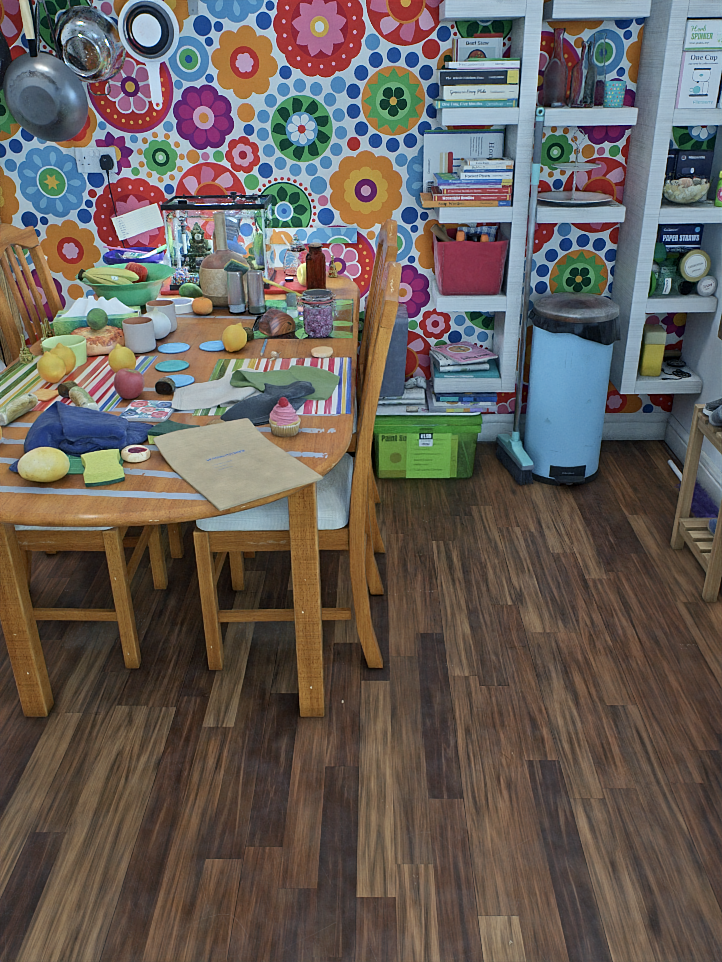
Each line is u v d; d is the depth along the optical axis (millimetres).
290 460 1617
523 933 1546
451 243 2936
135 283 2499
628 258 3047
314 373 2035
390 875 1660
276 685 2171
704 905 1592
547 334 2951
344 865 1682
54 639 2358
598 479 3202
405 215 3152
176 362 2157
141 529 2908
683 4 2591
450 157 3031
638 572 2621
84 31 2897
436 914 1583
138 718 2068
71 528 2046
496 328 3269
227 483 1532
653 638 2323
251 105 2993
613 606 2461
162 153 3069
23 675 2019
